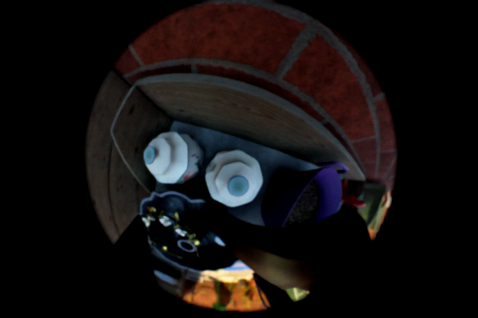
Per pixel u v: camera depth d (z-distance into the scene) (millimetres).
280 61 51
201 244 170
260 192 229
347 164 141
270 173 240
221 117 144
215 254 145
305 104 92
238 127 169
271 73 68
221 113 130
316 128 91
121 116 50
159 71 65
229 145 229
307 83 61
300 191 113
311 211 185
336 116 77
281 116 98
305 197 185
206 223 174
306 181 120
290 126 112
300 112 87
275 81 77
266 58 52
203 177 209
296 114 86
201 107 122
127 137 74
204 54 54
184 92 87
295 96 87
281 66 56
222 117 143
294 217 171
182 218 168
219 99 96
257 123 134
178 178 125
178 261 85
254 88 79
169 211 168
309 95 75
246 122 141
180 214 172
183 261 94
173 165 115
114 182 73
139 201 167
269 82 82
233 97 89
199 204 190
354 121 59
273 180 240
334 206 146
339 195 140
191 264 95
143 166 127
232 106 106
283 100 84
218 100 99
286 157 255
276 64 56
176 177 124
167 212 162
